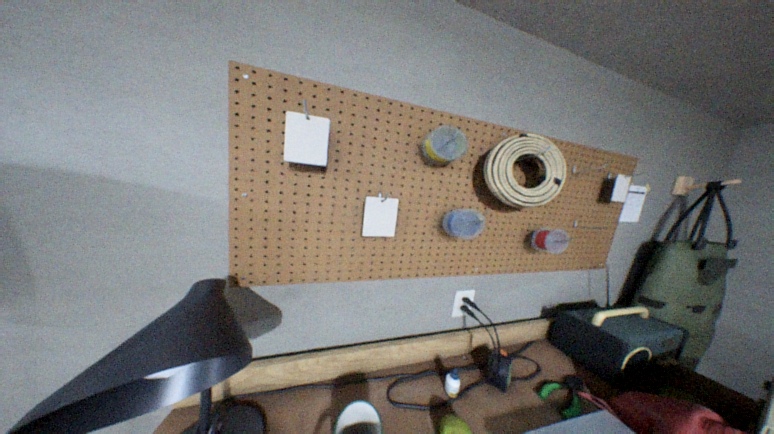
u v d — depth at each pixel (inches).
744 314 27.96
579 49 17.62
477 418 13.35
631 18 14.64
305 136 10.98
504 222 18.25
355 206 15.00
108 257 11.45
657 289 24.07
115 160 10.78
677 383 17.47
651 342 17.43
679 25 14.91
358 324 16.96
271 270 13.22
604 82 19.85
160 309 12.65
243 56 11.50
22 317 10.88
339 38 12.69
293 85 11.65
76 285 11.28
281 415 12.72
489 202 17.33
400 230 15.38
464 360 18.47
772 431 9.62
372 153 13.68
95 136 10.39
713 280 23.58
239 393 13.68
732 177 29.73
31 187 10.08
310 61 12.48
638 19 14.68
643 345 17.14
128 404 6.71
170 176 11.57
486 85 16.23
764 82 20.03
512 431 12.70
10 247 10.26
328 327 16.21
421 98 14.91
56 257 10.83
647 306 24.59
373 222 13.19
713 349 30.00
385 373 16.44
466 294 19.58
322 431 11.99
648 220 26.69
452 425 11.62
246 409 12.55
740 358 27.96
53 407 4.43
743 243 28.48
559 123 19.17
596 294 26.42
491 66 16.05
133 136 10.81
